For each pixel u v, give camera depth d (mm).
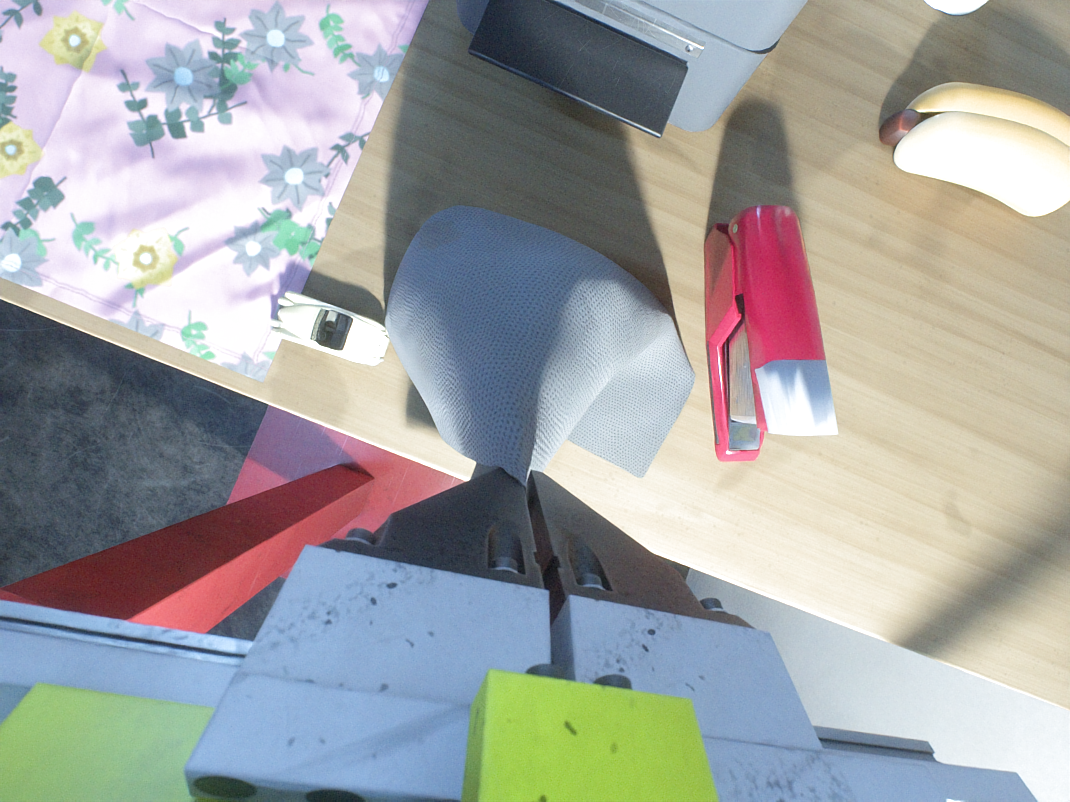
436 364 196
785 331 252
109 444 1109
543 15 251
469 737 56
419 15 309
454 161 310
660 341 302
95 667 60
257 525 652
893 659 569
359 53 305
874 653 596
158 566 475
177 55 296
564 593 83
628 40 255
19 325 1098
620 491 314
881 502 329
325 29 304
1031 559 337
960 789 83
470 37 312
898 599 329
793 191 328
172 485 1119
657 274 319
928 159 309
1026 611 336
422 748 55
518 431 144
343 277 303
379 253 305
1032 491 339
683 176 322
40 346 1101
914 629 329
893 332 332
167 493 1118
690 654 78
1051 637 338
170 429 1121
